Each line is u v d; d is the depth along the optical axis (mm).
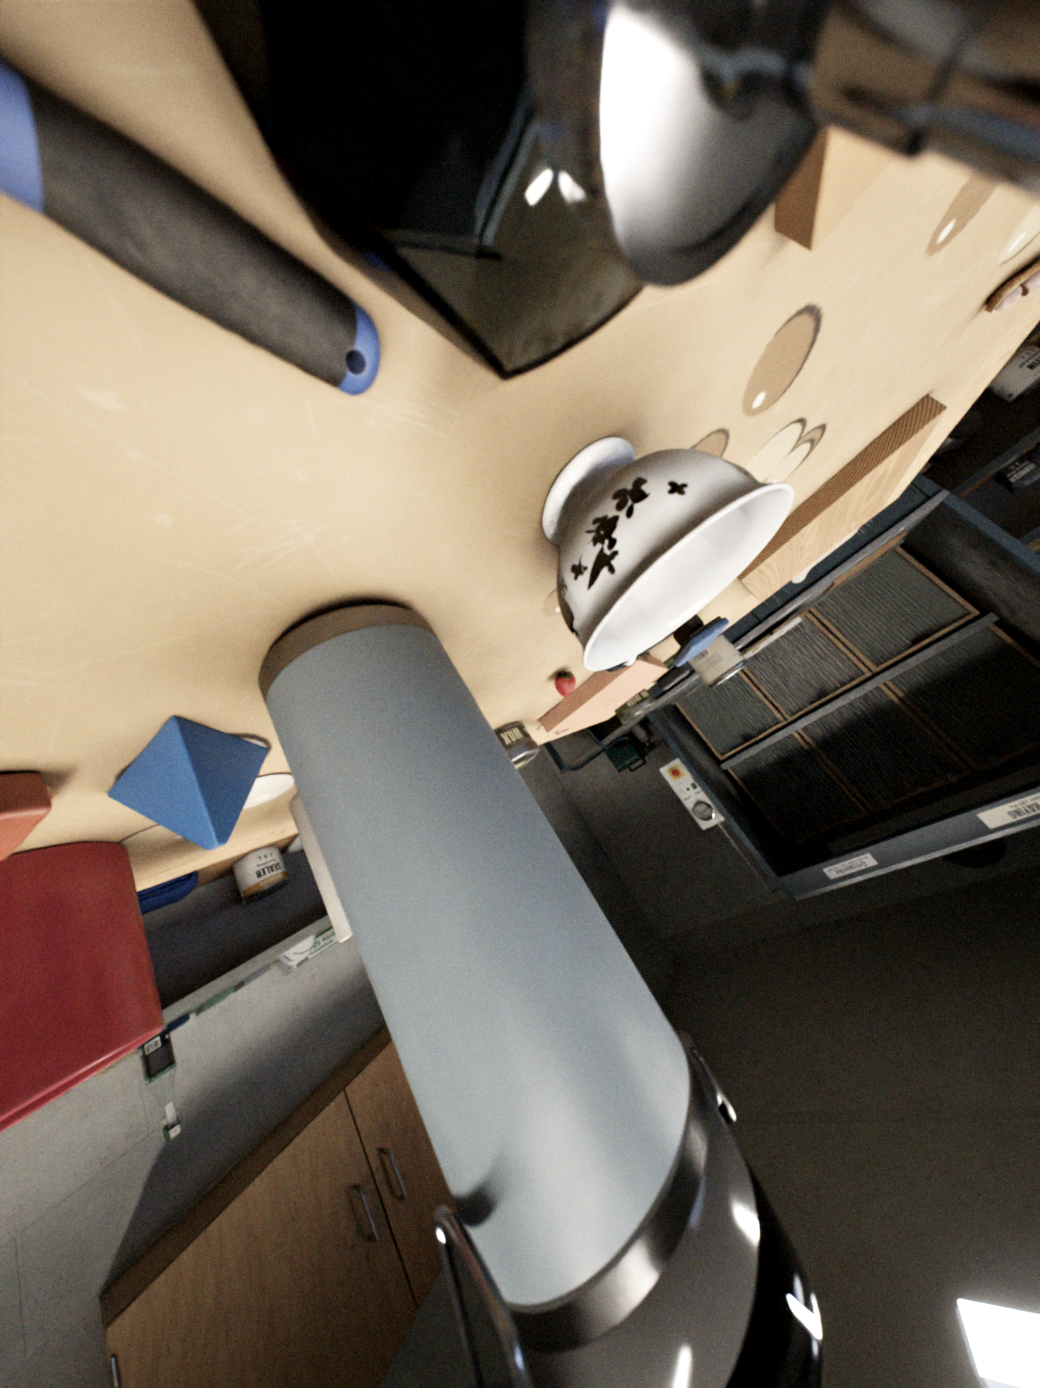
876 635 1925
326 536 119
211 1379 764
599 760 3200
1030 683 1657
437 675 142
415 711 125
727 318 136
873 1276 1034
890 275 166
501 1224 83
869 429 308
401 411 101
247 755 182
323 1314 889
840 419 261
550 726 521
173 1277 801
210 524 98
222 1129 1122
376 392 94
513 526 164
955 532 1475
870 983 1813
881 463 338
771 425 215
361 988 1549
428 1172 1148
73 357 65
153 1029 166
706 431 185
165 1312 774
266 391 83
